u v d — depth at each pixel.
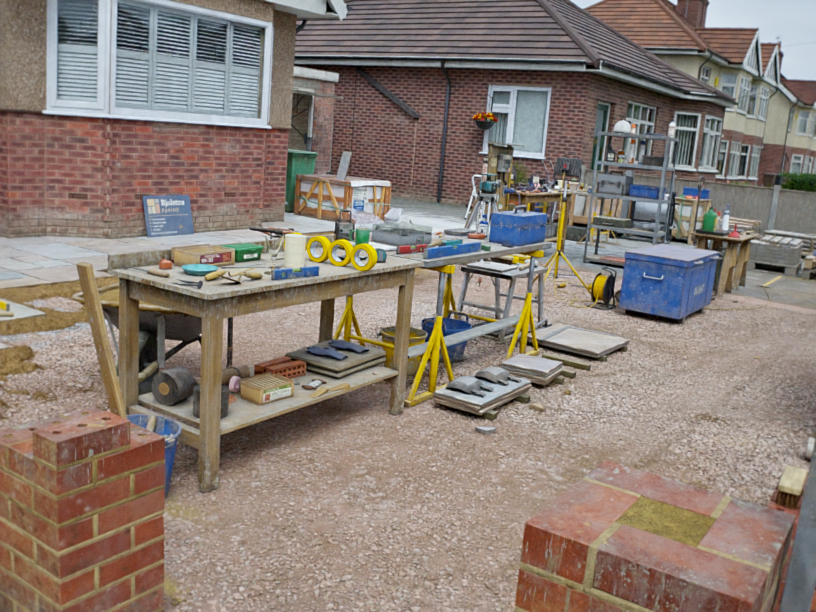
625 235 14.210
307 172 13.467
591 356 5.513
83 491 1.966
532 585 1.187
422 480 3.405
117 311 3.897
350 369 3.964
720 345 6.315
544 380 4.758
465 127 17.351
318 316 6.215
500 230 5.111
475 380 4.364
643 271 6.977
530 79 16.361
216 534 2.811
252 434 3.751
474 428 4.066
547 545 1.165
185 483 3.177
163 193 9.313
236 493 3.141
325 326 4.347
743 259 9.154
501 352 5.587
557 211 15.208
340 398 4.355
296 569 2.634
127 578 2.132
